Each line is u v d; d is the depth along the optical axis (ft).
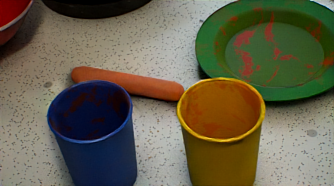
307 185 1.943
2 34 2.322
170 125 2.163
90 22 2.596
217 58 2.303
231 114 1.940
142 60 2.407
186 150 1.850
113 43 2.491
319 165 1.992
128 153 1.868
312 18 2.420
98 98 1.933
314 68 2.281
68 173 2.053
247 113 1.890
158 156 2.071
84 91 1.908
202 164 1.808
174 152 2.078
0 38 2.347
